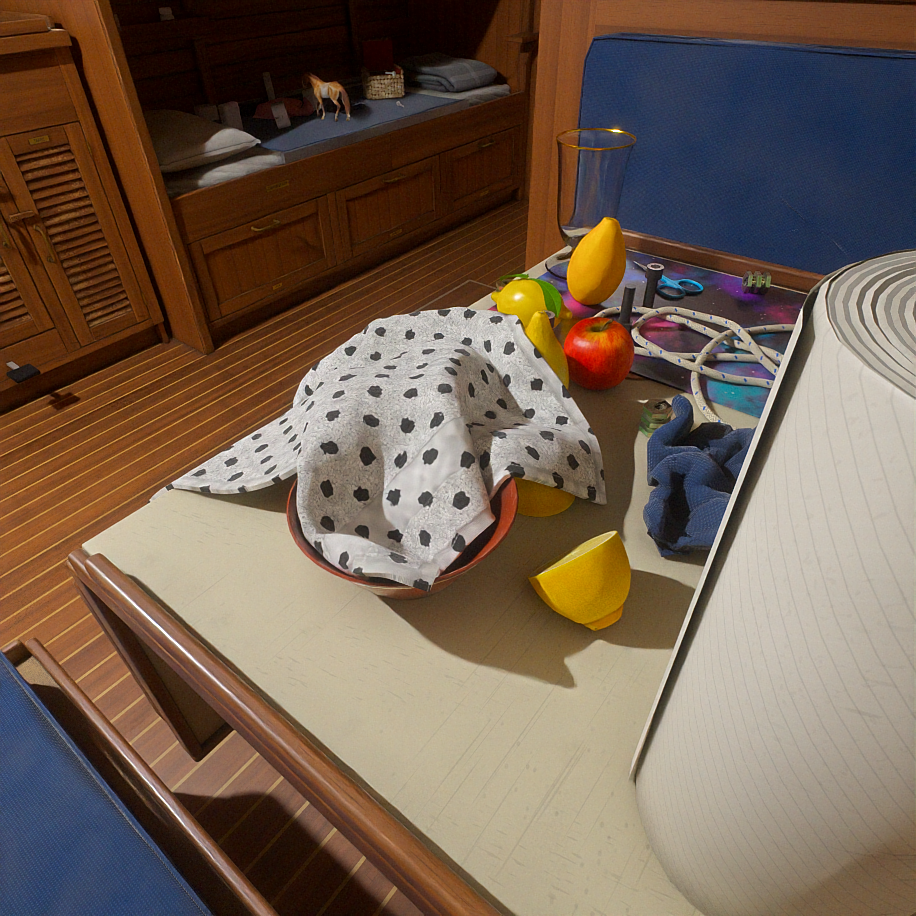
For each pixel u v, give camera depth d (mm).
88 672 1202
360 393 456
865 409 137
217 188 1904
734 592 199
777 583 176
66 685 718
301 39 2720
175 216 1836
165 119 1988
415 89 2819
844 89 983
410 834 289
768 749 199
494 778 328
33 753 607
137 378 1998
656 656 380
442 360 492
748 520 191
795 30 1018
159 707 603
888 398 131
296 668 379
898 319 153
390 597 404
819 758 183
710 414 554
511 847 303
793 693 180
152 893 511
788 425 167
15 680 667
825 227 1101
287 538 461
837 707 169
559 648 386
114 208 1846
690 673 238
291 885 926
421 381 462
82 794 573
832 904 222
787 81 1021
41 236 1726
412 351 530
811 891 222
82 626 1282
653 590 418
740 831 229
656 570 431
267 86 2547
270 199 2064
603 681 368
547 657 381
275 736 325
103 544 460
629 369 580
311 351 2105
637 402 583
